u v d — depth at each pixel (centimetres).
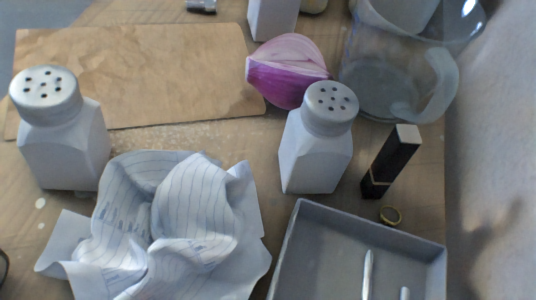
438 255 32.0
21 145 27.6
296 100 37.1
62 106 25.8
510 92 36.8
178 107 38.9
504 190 33.2
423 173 39.0
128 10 46.1
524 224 29.3
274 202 34.7
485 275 32.3
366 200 36.2
